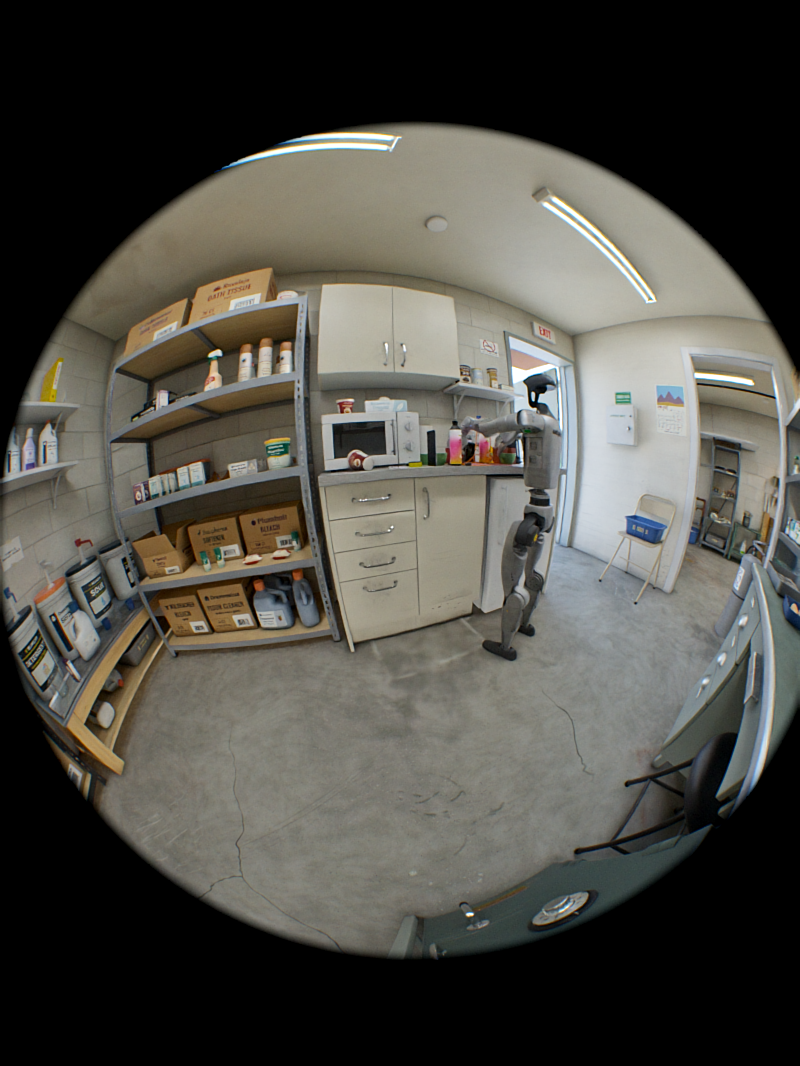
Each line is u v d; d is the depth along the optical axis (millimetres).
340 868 202
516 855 223
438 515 1110
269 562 1041
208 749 489
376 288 825
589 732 593
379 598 1143
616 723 577
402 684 990
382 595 1143
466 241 643
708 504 1754
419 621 1356
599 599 1436
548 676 932
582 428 1956
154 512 996
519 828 320
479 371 1360
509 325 1406
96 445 529
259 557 1059
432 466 1034
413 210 394
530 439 796
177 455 976
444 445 1589
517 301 1260
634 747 432
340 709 845
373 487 969
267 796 401
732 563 1337
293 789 462
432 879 184
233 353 902
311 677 1004
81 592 370
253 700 810
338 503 941
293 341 1023
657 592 1342
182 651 976
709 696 218
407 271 992
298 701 858
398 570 1129
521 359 2332
